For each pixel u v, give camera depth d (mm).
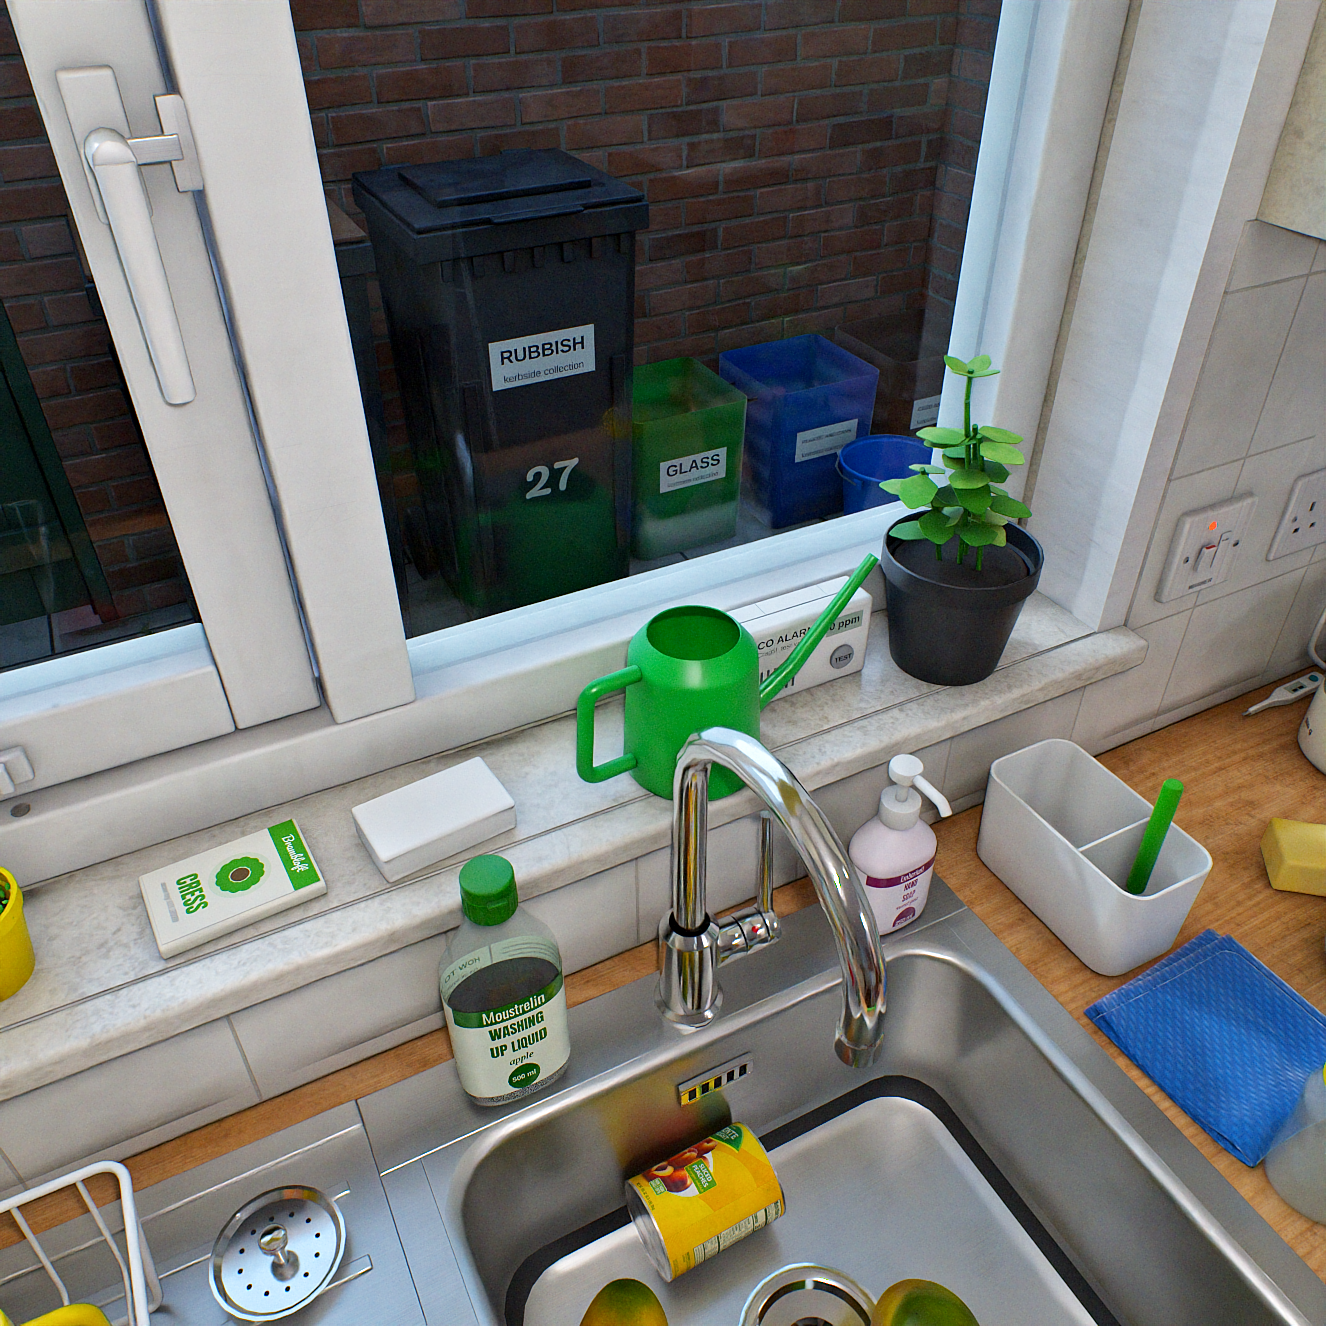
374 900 725
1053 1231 850
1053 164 801
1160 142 770
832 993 864
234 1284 678
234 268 588
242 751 761
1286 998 833
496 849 762
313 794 808
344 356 641
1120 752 1073
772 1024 847
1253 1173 739
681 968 792
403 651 772
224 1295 671
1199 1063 795
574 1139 802
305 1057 782
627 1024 831
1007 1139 880
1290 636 1120
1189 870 855
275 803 792
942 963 881
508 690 835
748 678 754
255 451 670
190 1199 727
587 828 775
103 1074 703
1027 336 882
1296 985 857
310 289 612
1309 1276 682
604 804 794
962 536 824
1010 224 840
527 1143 778
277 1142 757
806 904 926
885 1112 950
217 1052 739
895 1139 931
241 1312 662
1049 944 891
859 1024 567
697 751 653
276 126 561
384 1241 707
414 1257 697
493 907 662
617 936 874
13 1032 648
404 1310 674
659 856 843
